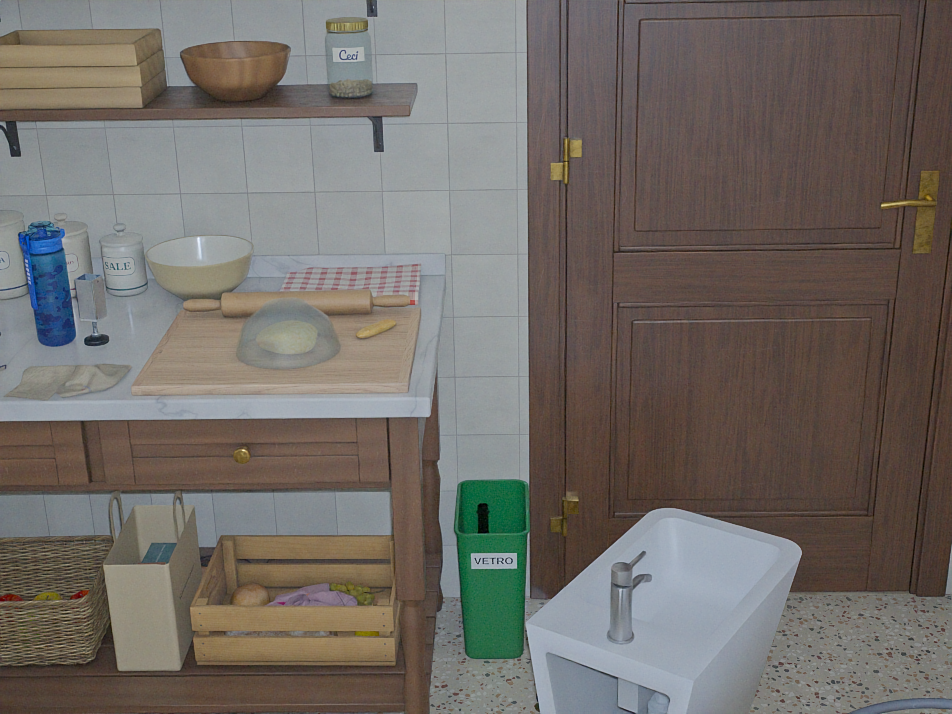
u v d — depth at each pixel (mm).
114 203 3019
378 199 3006
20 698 2752
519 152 2962
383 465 2485
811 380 3159
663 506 3298
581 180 2983
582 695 2686
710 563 2857
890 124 2933
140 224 3036
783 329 3113
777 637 3202
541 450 3217
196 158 2978
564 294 3084
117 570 2741
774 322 3107
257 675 2818
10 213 2931
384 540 3042
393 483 2508
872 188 2986
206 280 2816
